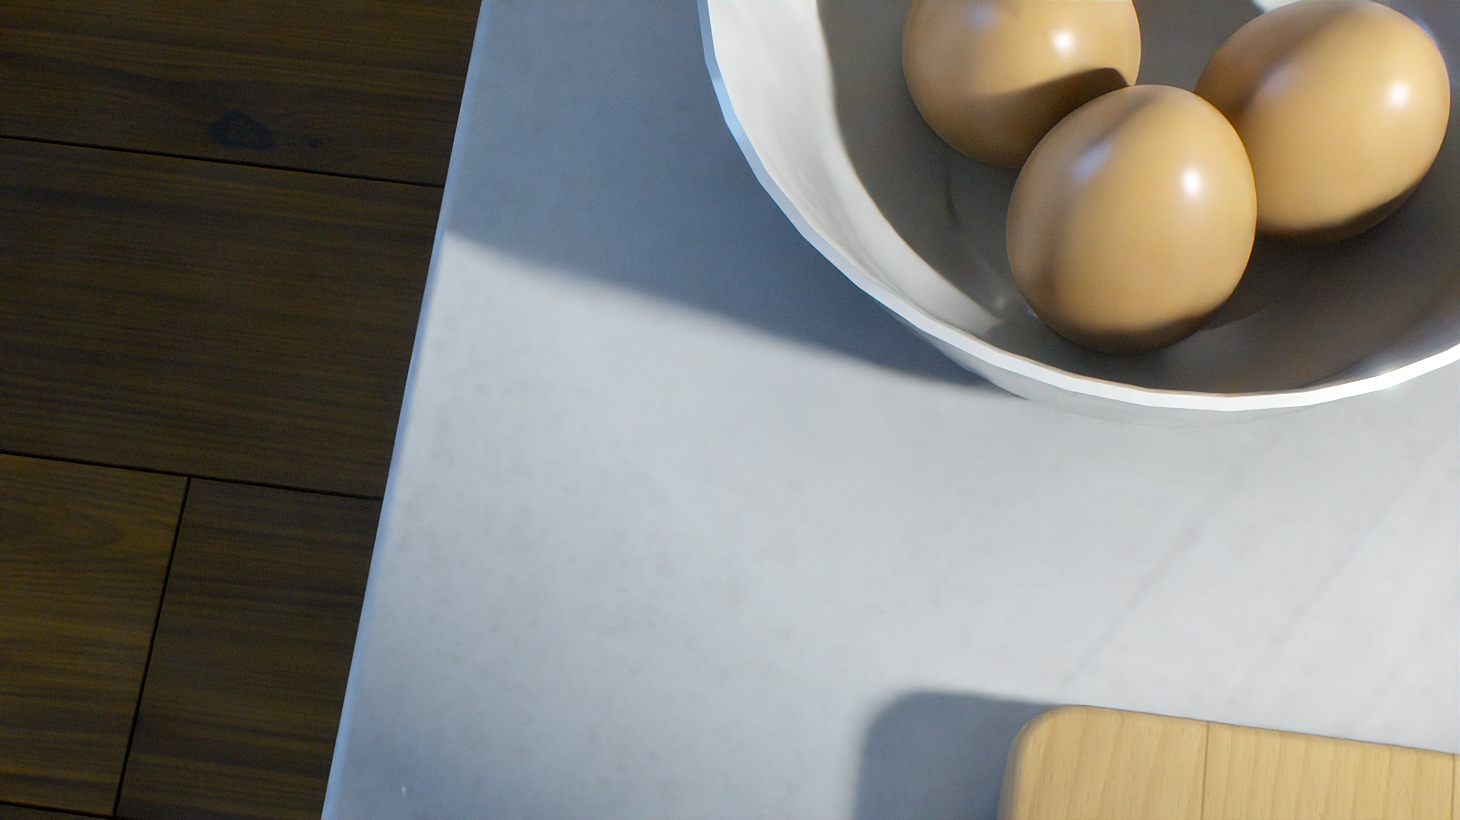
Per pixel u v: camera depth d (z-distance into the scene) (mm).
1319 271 690
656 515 677
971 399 688
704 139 717
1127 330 660
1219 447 682
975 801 649
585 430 686
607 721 658
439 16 1881
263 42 1875
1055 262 656
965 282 686
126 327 1796
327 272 1809
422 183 1833
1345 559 670
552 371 692
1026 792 625
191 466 1758
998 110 668
